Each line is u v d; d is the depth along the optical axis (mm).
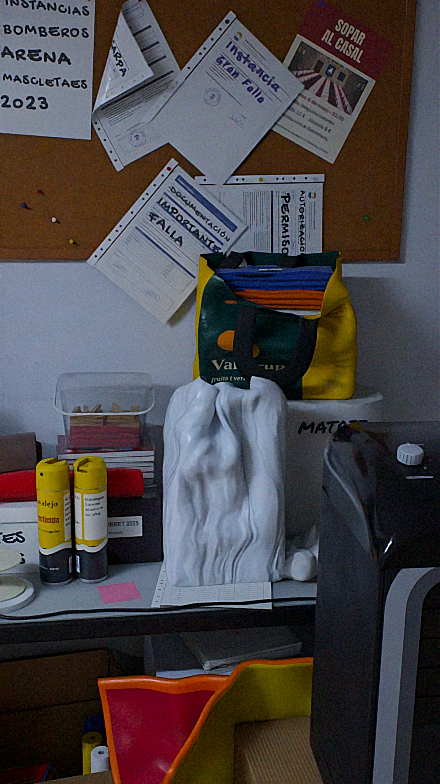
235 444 1604
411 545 1058
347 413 1839
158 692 1628
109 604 1609
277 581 1714
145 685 1632
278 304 1815
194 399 1609
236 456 1604
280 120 1920
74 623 1546
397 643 1090
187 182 1914
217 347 1816
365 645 1120
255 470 1644
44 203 1883
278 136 1929
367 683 1113
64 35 1805
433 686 1116
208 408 1608
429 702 1122
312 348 1765
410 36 1920
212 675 1612
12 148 1845
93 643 2077
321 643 1361
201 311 1802
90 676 2060
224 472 1608
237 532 1639
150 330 2005
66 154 1866
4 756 2043
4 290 1930
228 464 1599
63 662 2031
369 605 1100
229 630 1810
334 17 1885
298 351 1764
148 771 1659
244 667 1548
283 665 1558
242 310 1766
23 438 1791
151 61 1845
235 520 1649
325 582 1330
